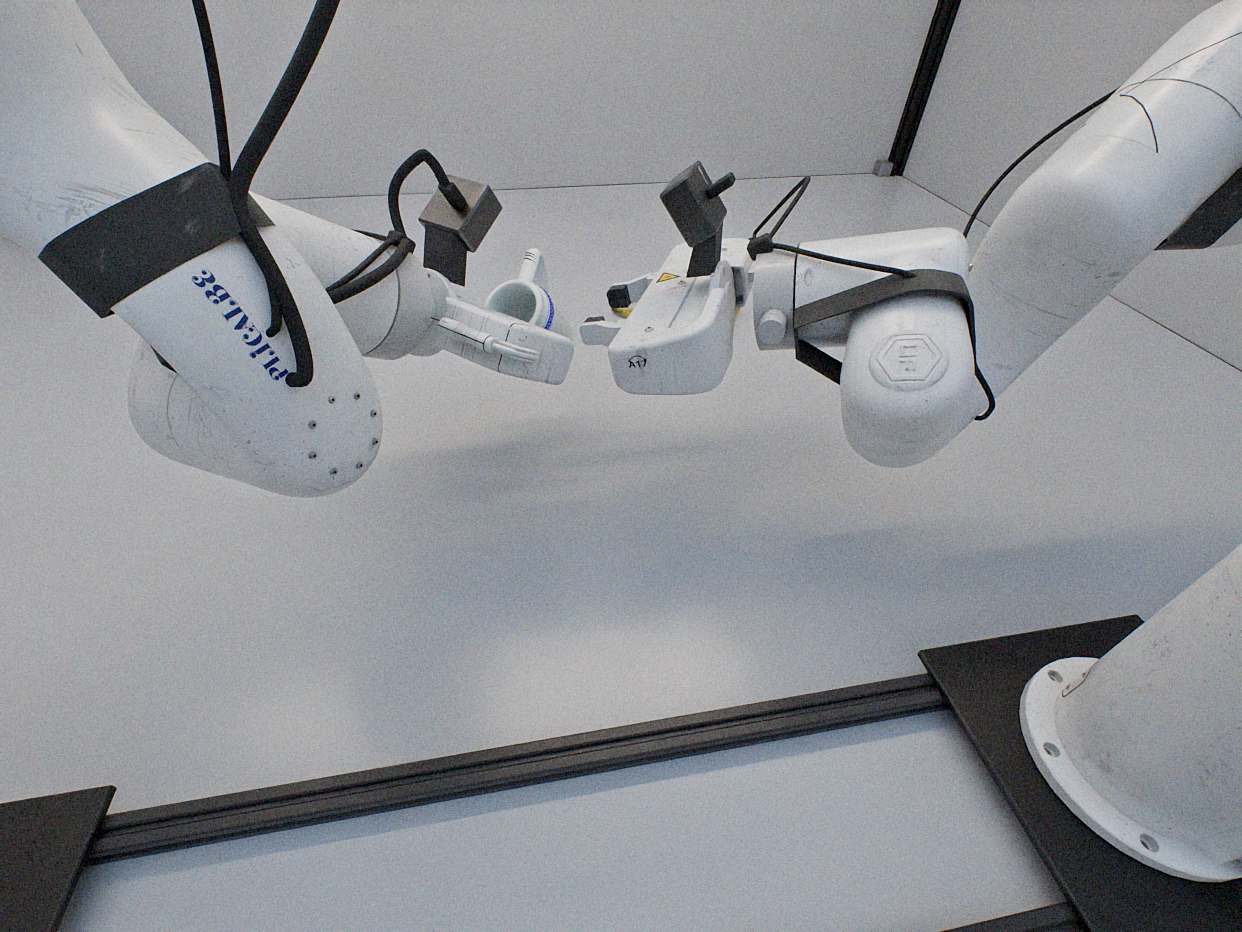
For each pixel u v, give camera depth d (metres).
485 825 0.341
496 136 1.112
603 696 0.400
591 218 1.067
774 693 0.403
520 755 0.352
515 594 0.460
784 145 1.216
